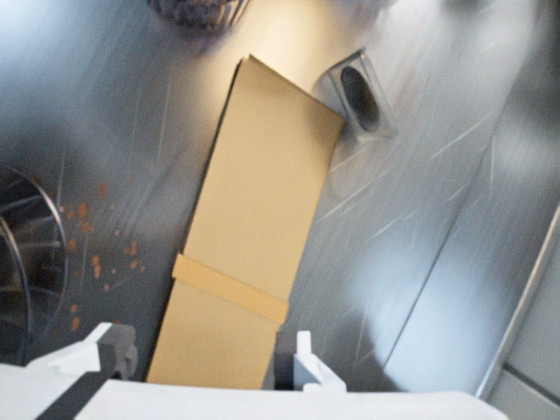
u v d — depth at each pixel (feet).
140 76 0.725
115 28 0.700
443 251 0.983
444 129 0.959
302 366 0.401
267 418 0.281
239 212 0.758
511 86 1.020
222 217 0.748
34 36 0.655
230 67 0.777
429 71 0.927
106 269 0.742
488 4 0.966
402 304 0.975
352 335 0.937
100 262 0.737
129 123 0.728
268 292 0.796
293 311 0.880
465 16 0.946
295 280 0.873
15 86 0.653
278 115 0.762
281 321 0.809
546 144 0.822
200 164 0.779
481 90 0.986
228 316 0.774
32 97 0.666
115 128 0.721
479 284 0.828
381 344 0.968
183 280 0.735
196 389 0.316
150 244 0.765
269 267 0.790
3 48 0.638
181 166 0.767
